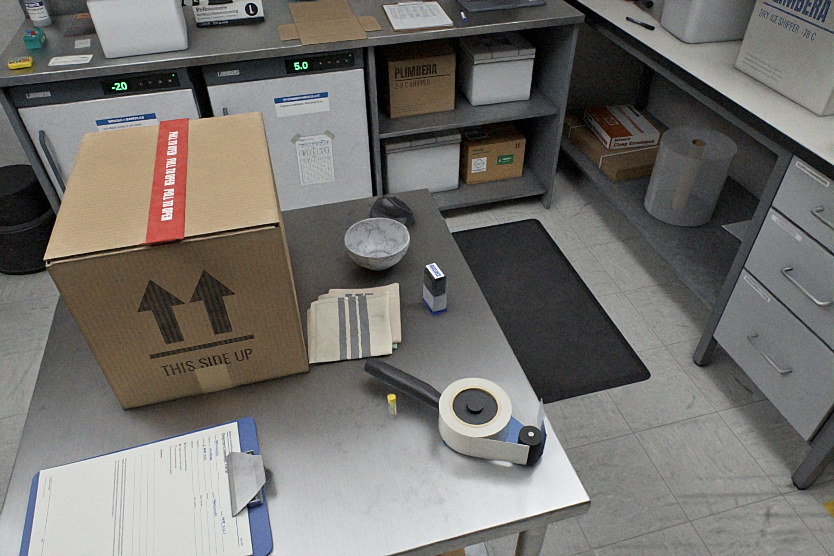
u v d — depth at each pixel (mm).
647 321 2301
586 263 2567
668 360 2152
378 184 2542
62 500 841
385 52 2414
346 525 815
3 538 809
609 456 1862
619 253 2615
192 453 896
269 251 843
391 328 1075
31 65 1956
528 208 2883
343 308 1117
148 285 826
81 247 782
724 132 2781
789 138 1532
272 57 2135
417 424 937
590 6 2339
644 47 2037
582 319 2300
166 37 2008
